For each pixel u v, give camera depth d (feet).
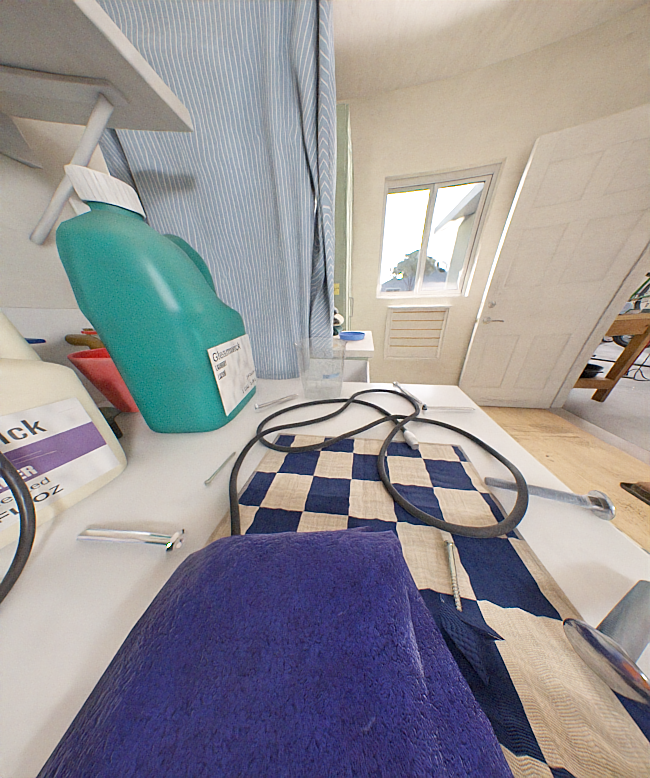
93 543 0.570
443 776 0.252
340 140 4.245
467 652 0.376
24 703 0.385
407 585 0.411
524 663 0.382
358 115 5.633
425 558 0.506
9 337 0.628
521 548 0.532
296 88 1.297
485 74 5.239
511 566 0.498
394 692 0.284
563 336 6.651
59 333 1.394
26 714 0.377
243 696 0.287
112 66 0.943
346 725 0.269
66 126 1.505
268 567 0.371
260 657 0.307
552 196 5.460
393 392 1.348
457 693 0.325
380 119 5.612
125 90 1.020
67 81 1.015
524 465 0.785
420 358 7.763
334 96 1.306
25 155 1.302
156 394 0.890
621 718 0.358
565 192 5.422
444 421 1.057
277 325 1.869
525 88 5.266
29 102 1.172
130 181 1.582
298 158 1.390
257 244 1.686
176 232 1.645
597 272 5.959
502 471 0.758
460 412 1.138
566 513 0.624
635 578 0.505
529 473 0.751
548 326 6.563
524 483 0.640
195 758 0.263
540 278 6.116
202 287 0.889
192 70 1.315
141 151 1.493
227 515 0.609
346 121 4.151
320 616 0.333
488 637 0.393
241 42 1.260
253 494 0.669
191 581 0.372
